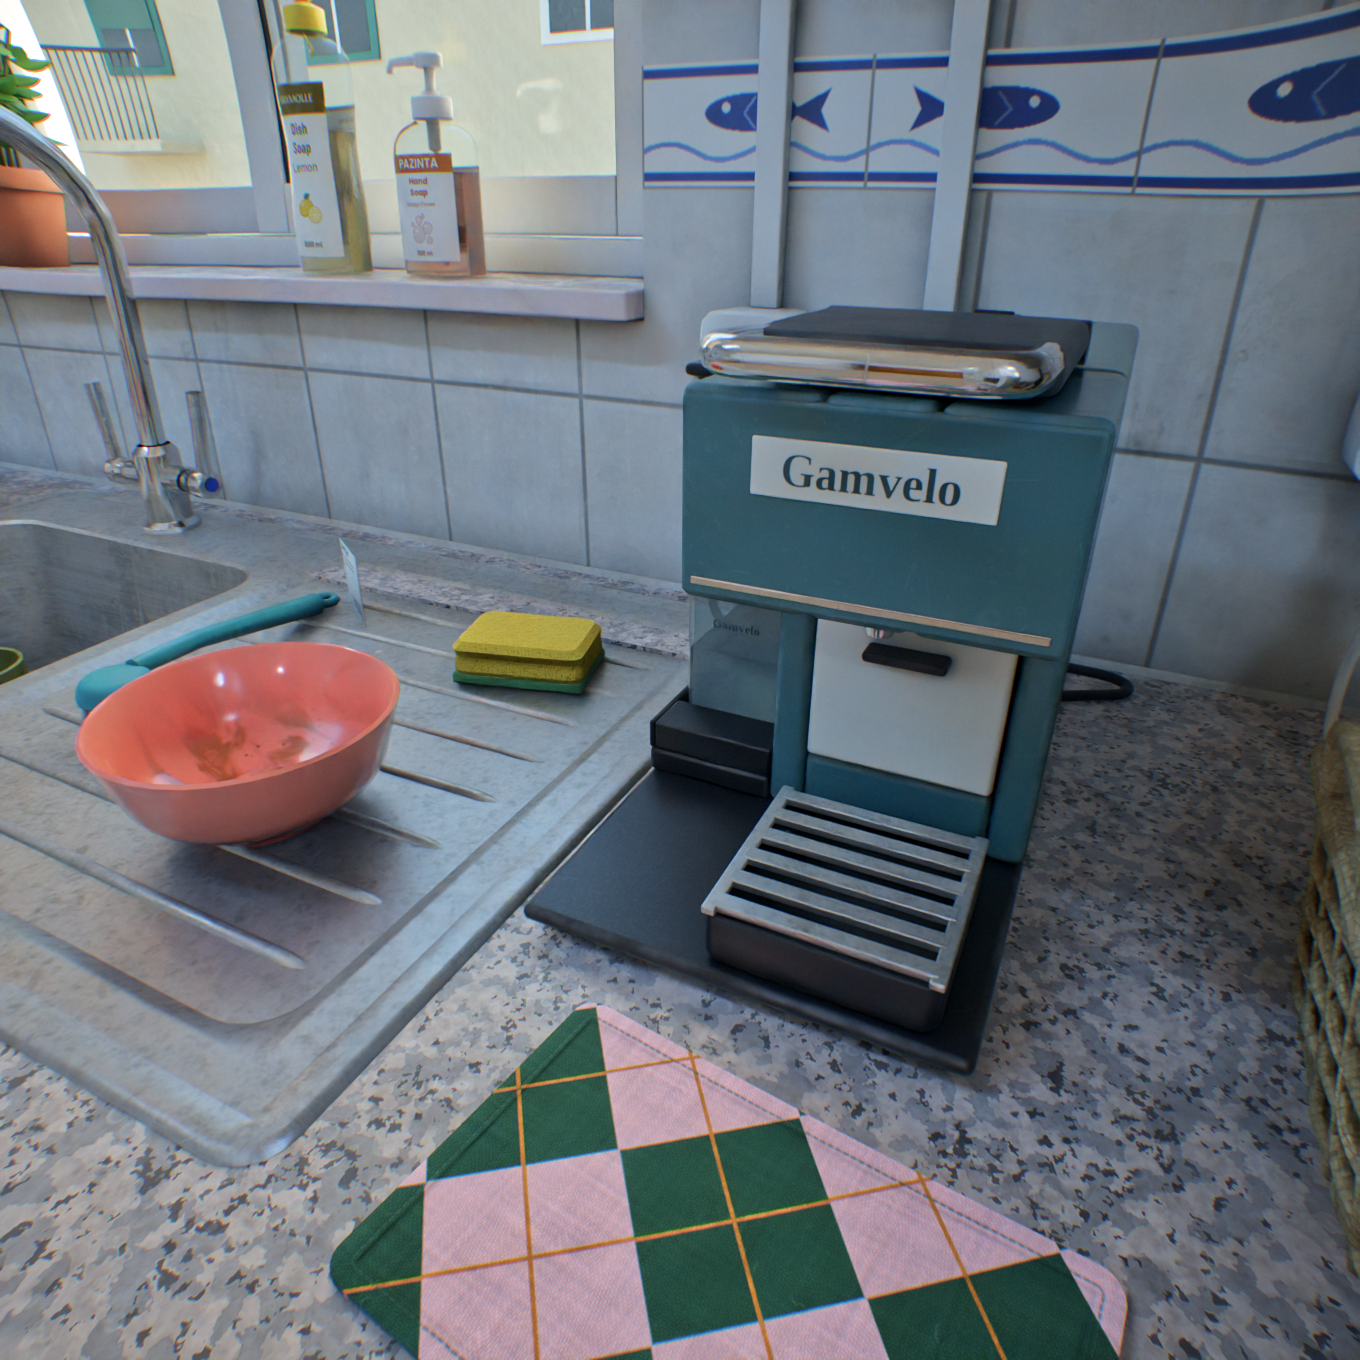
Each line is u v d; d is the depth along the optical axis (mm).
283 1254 271
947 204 555
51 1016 346
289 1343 250
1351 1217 264
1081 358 310
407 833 463
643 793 466
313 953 391
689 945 370
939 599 268
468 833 468
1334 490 538
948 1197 287
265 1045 339
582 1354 245
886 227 587
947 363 209
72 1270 268
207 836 411
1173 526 586
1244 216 503
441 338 768
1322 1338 258
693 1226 279
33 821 471
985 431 244
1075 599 253
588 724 568
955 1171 299
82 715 532
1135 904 418
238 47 868
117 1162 297
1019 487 246
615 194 771
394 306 745
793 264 621
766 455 273
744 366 230
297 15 718
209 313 870
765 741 455
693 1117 313
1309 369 519
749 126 596
